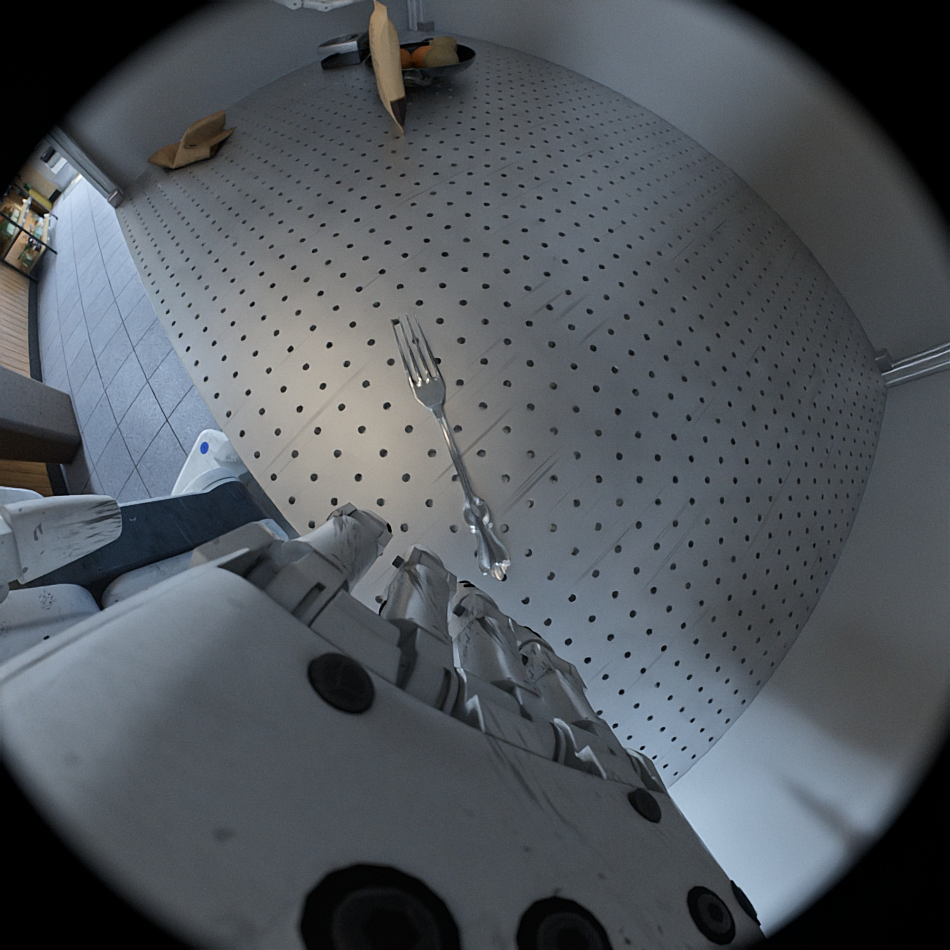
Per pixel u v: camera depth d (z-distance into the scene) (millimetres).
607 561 247
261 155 274
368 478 247
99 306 1067
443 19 287
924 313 159
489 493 249
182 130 267
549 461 252
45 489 835
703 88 206
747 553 252
